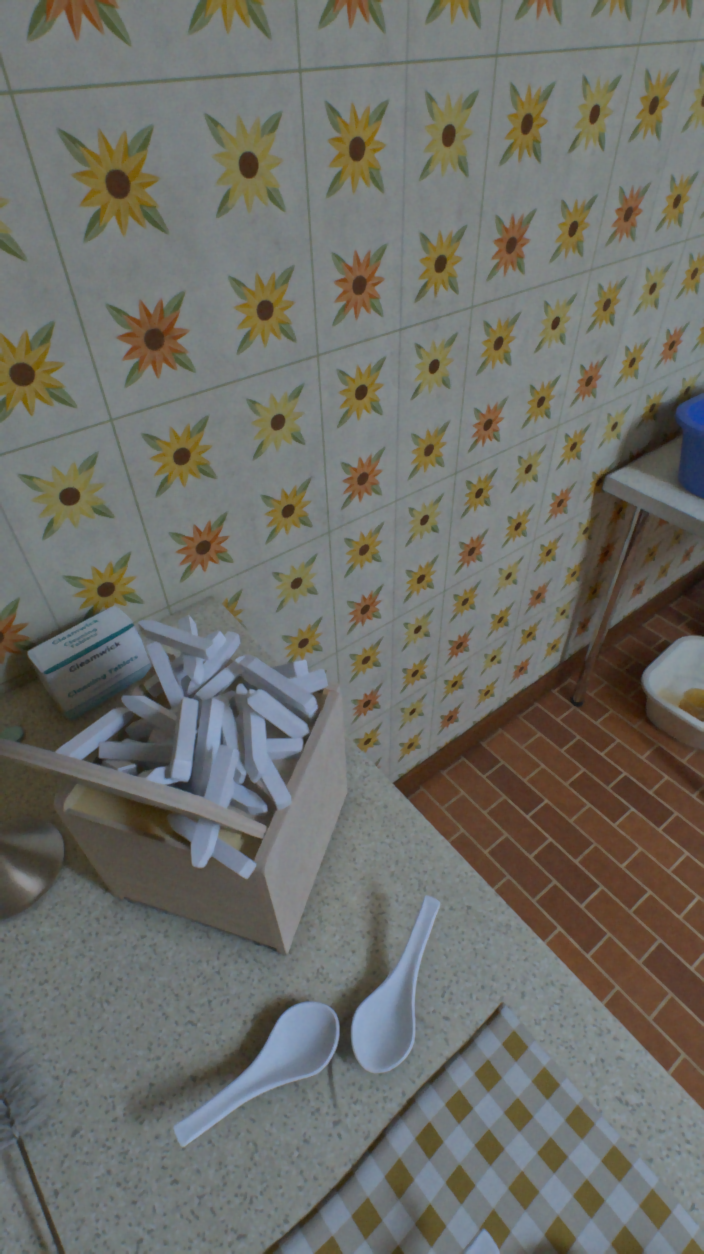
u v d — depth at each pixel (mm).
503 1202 427
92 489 694
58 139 515
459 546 1208
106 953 547
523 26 712
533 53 738
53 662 685
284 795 454
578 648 1913
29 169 514
